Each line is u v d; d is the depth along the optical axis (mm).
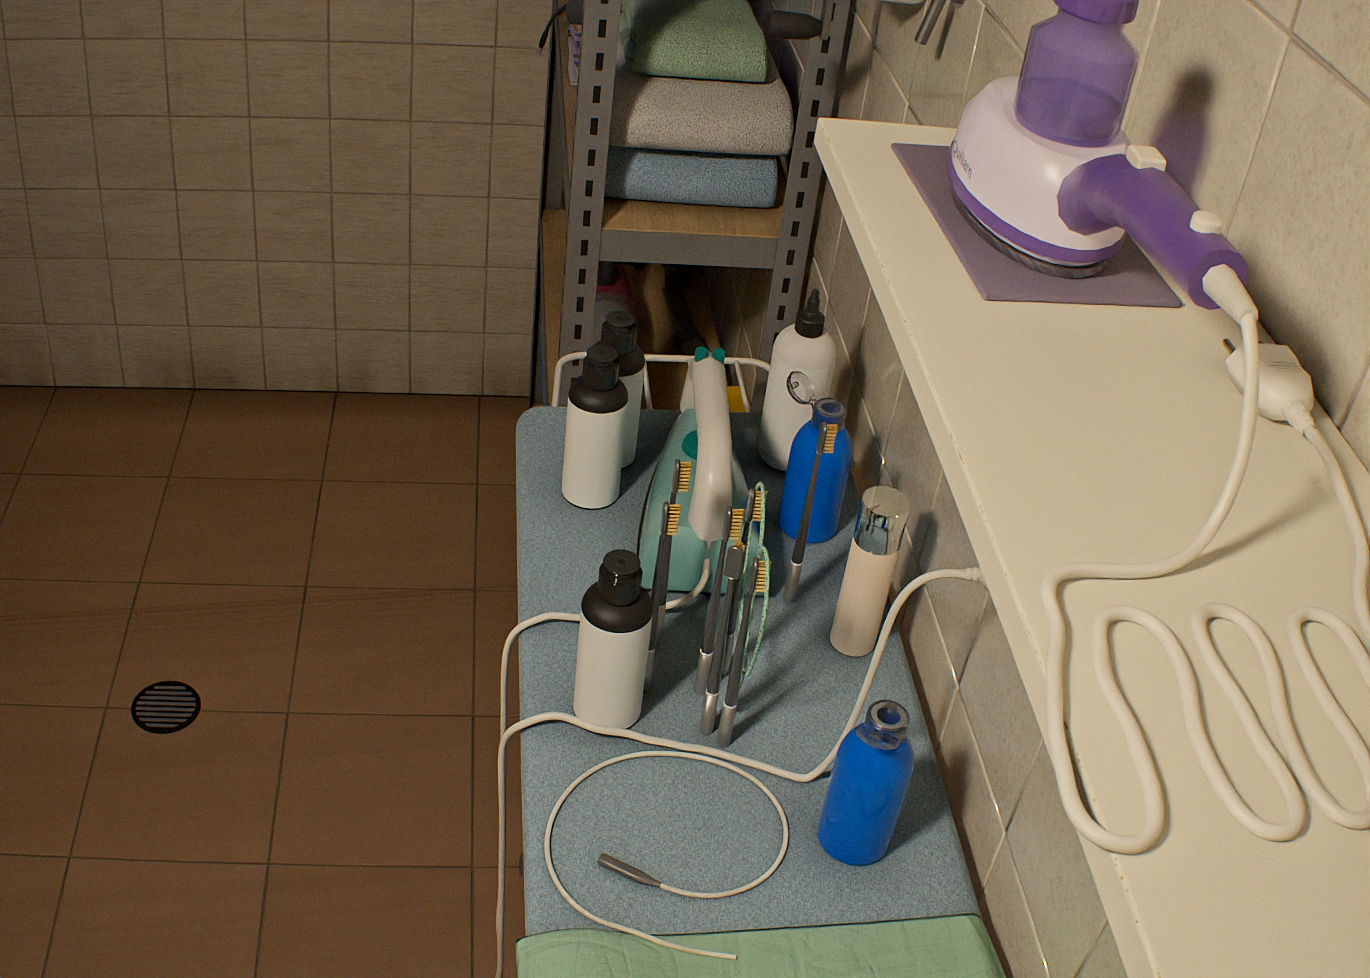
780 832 1079
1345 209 628
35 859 1977
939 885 1054
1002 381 625
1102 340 665
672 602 1241
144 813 2073
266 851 2051
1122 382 637
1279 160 685
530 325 2919
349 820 2117
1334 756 464
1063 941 930
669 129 1630
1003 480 567
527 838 1052
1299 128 665
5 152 2541
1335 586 538
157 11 2416
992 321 666
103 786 2100
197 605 2432
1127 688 481
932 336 648
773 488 1413
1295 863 426
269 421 2864
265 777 2160
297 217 2708
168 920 1933
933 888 1052
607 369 1277
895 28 1373
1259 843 431
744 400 1562
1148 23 828
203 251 2728
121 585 2446
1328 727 475
